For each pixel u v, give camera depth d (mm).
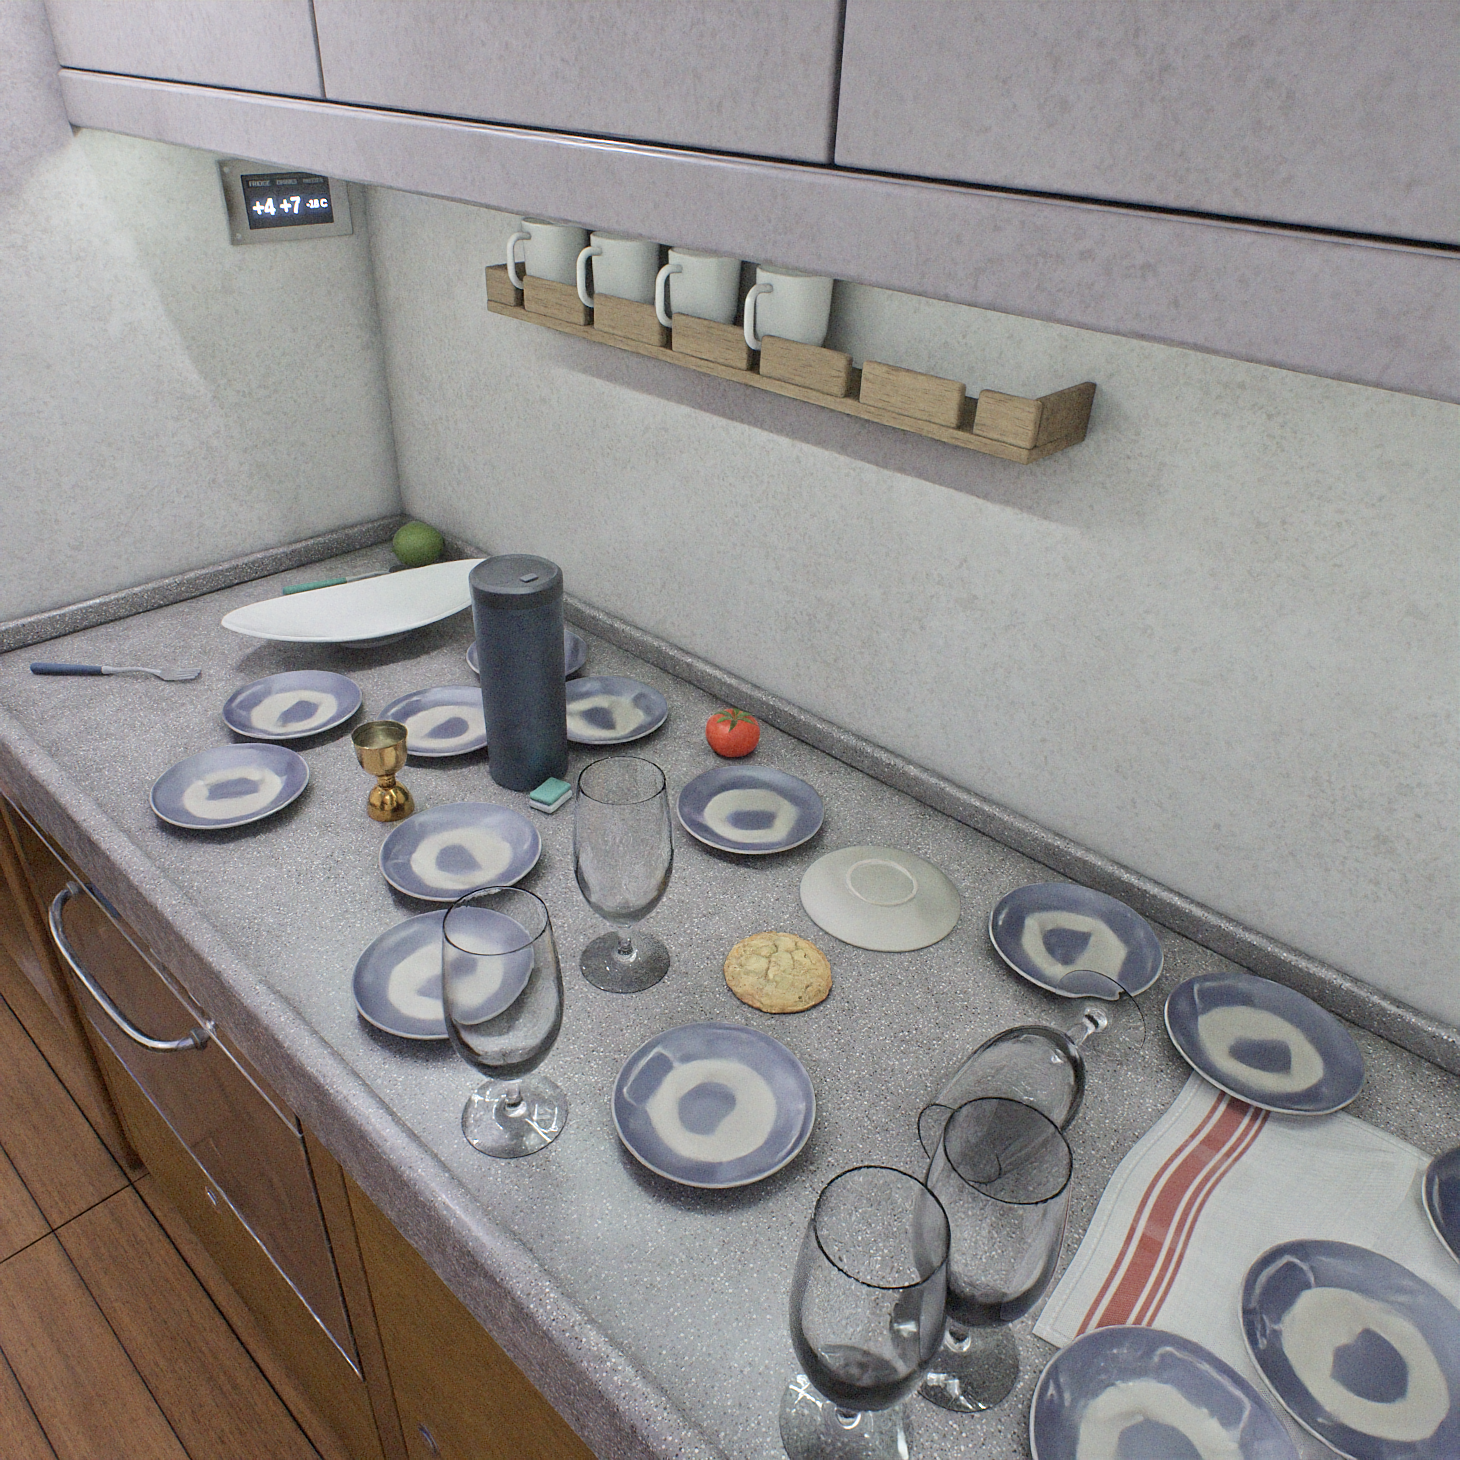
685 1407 631
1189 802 947
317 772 1146
